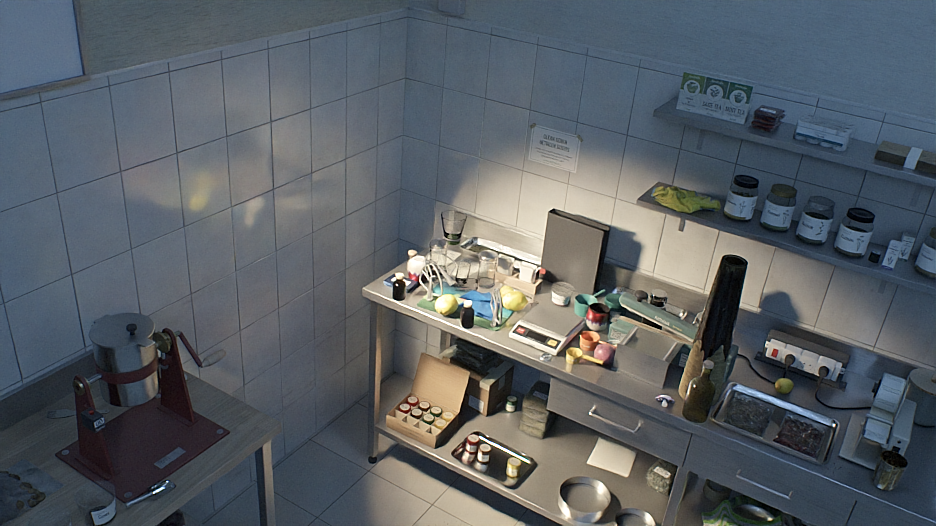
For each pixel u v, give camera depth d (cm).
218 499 317.0
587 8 282.4
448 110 330.5
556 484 314.8
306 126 292.1
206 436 223.2
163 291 257.6
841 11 240.0
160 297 257.3
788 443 239.4
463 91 323.1
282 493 328.7
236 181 270.3
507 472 316.8
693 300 301.0
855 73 244.4
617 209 306.1
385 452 355.3
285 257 305.6
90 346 239.2
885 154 233.6
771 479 242.0
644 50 277.2
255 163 275.5
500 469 319.6
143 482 206.0
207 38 240.5
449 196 347.1
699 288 300.3
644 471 325.2
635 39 277.4
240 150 267.3
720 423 244.3
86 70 207.5
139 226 241.0
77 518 194.9
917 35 231.6
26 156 202.6
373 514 322.7
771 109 251.6
